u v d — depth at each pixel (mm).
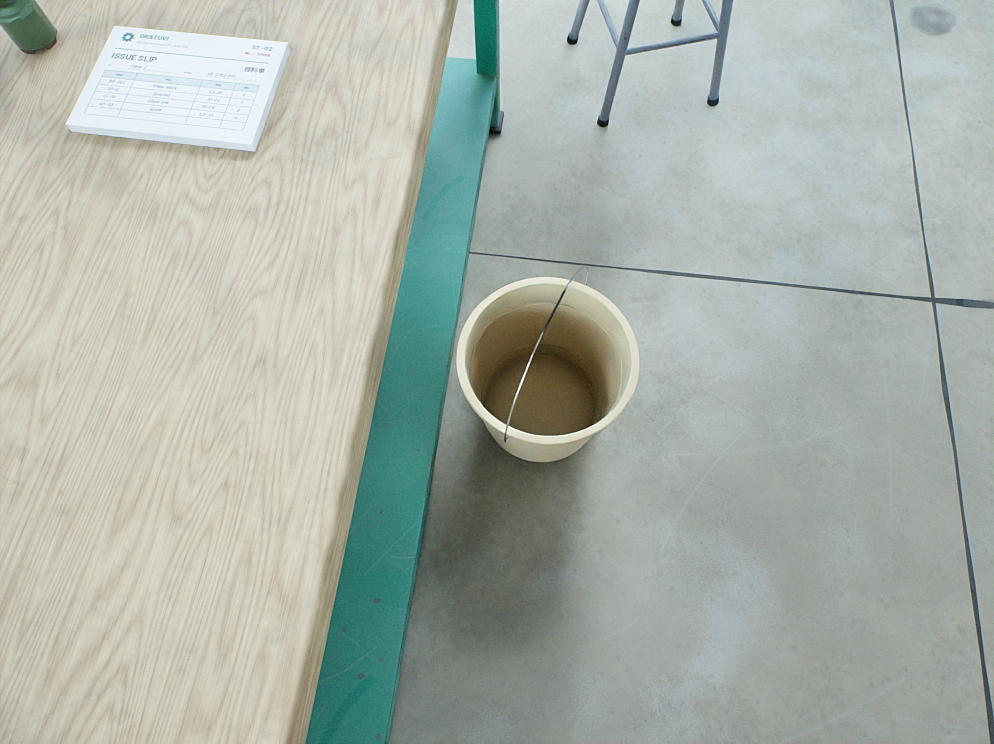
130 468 430
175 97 539
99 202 510
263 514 418
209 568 406
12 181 519
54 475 429
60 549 412
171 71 549
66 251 494
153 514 419
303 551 409
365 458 1129
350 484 439
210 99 537
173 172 520
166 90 542
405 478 1115
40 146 532
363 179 515
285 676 382
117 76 548
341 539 432
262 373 454
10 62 567
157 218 504
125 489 425
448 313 1231
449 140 1385
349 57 563
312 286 479
